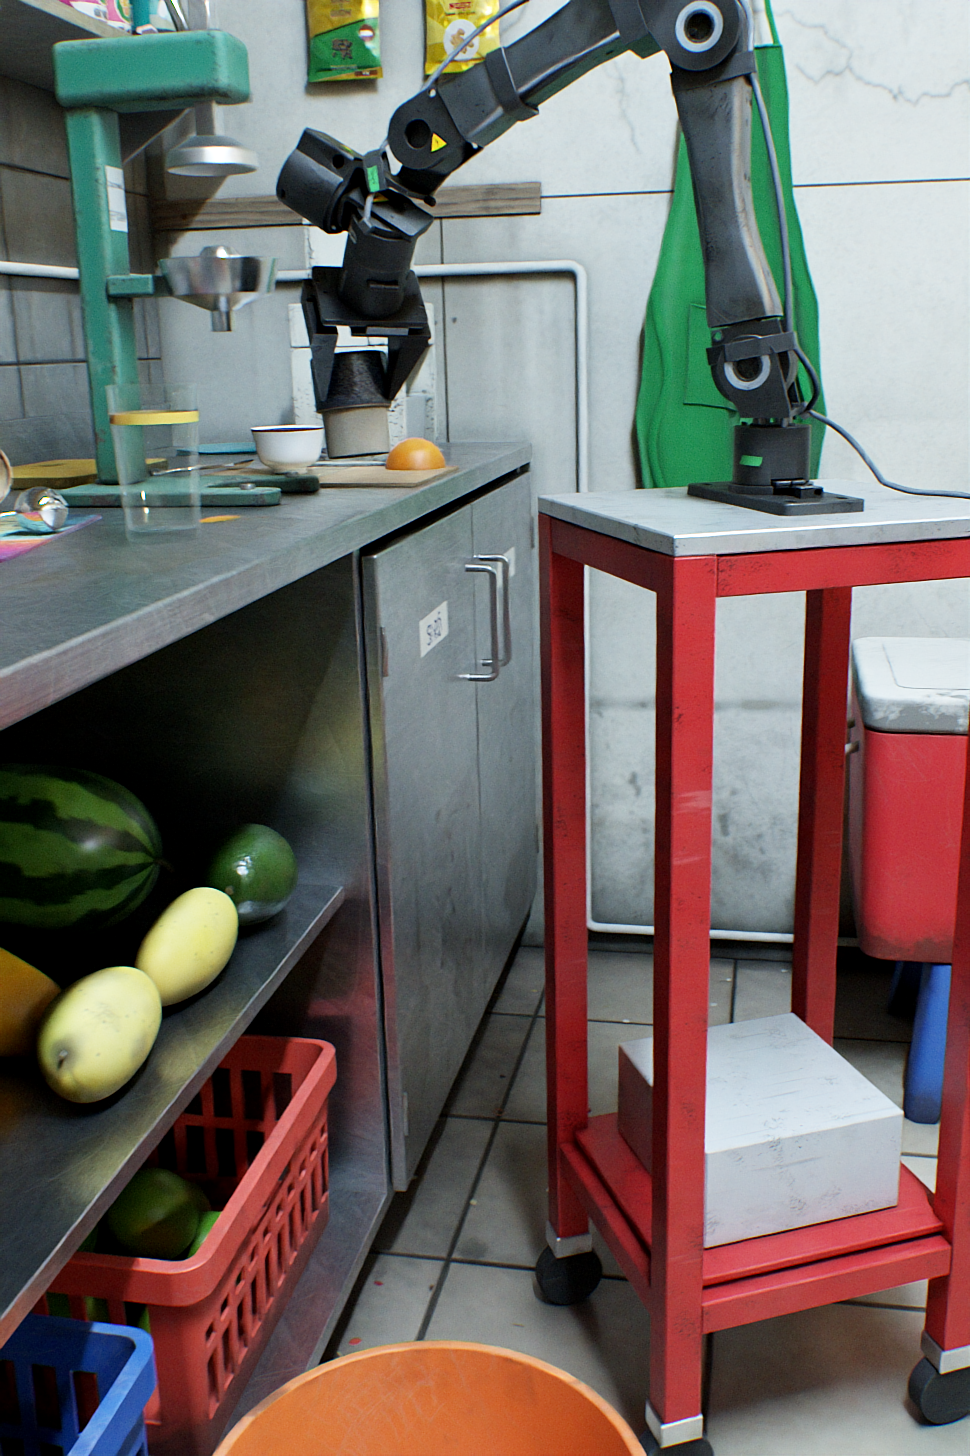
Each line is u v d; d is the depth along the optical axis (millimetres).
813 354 1985
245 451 2040
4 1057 1080
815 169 1979
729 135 1098
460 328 2137
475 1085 1946
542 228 2074
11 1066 1066
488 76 1145
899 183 1961
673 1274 1165
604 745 2267
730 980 2242
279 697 1369
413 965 1511
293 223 2141
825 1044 1387
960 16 1891
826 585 1048
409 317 1296
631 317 2083
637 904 2328
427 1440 1020
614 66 1996
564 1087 1417
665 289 2007
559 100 2022
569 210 2060
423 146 1192
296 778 1388
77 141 1350
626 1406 1348
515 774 2097
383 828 1399
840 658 1388
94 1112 999
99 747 1423
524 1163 1757
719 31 1070
